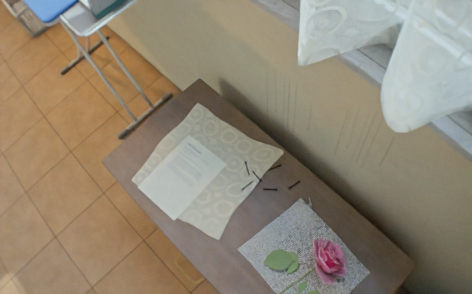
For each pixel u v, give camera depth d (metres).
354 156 1.097
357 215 1.171
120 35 2.168
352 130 1.010
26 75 2.151
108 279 1.610
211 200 1.232
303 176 1.241
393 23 0.671
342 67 0.857
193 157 1.300
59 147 1.913
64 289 1.602
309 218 1.181
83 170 1.845
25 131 1.977
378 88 0.752
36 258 1.671
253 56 1.147
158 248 1.654
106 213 1.741
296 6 0.836
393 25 0.674
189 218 1.213
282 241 1.159
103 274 1.621
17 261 1.670
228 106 1.374
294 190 1.224
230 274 1.130
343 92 0.923
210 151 1.305
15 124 2.005
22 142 1.949
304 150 1.340
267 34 1.001
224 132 1.330
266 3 0.847
